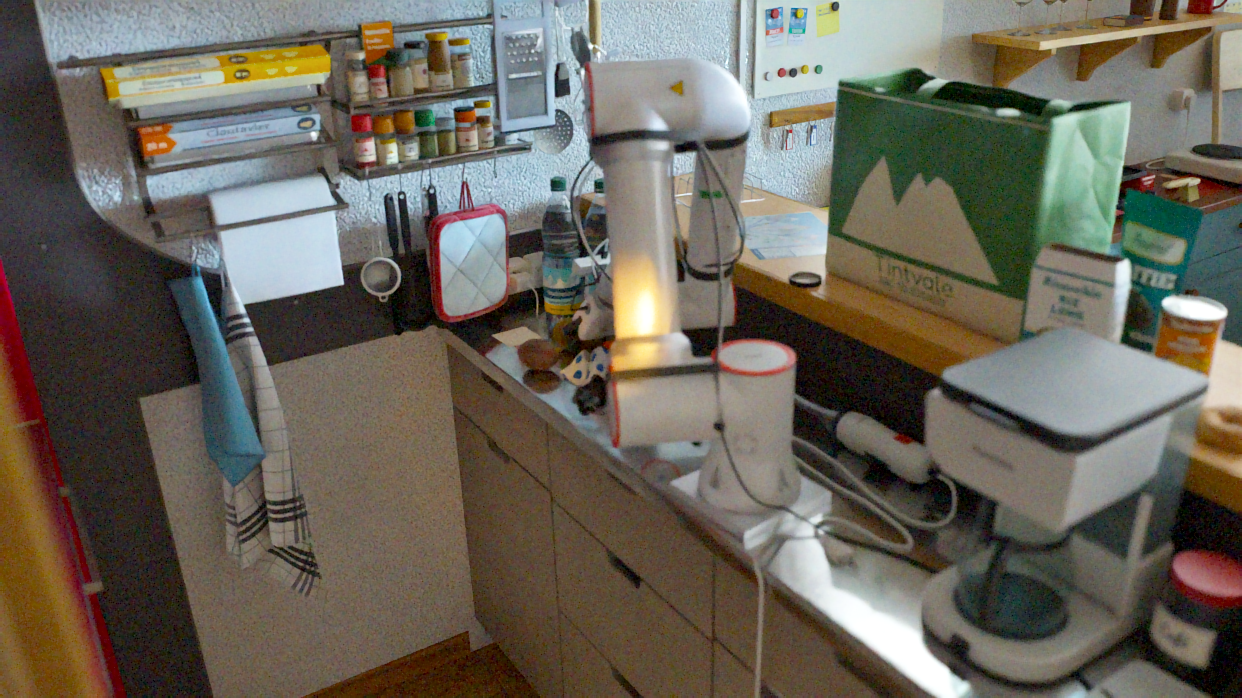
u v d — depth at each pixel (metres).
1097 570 1.191
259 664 2.240
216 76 1.703
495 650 2.563
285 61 1.752
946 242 1.517
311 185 1.858
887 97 1.570
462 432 2.271
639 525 1.662
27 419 1.795
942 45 2.747
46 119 1.664
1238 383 1.345
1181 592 1.100
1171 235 1.375
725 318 1.715
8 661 0.386
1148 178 2.876
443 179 2.095
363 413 2.174
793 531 1.432
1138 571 1.151
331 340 2.071
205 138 1.726
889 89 1.567
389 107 1.871
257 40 1.779
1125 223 1.453
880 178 1.597
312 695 2.335
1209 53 3.469
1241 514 1.160
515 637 2.306
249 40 1.775
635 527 1.676
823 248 1.894
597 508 1.780
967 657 1.174
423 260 2.123
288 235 1.850
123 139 1.745
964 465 1.118
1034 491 1.044
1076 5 2.997
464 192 2.002
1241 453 1.180
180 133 1.696
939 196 1.500
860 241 1.669
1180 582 1.099
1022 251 1.415
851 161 1.644
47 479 1.616
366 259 2.062
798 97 2.534
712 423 1.394
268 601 2.200
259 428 1.859
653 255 1.399
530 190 2.213
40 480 1.613
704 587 1.533
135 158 1.754
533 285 2.187
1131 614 1.186
